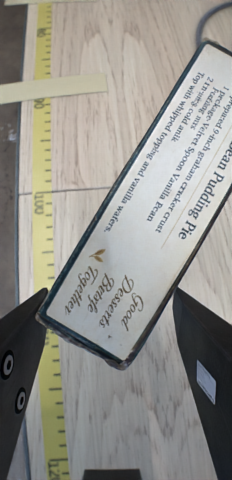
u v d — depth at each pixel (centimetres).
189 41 32.3
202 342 9.2
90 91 29.3
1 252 111.3
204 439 20.7
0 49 141.3
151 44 31.8
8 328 9.0
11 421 8.5
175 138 9.8
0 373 7.9
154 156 9.8
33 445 20.1
